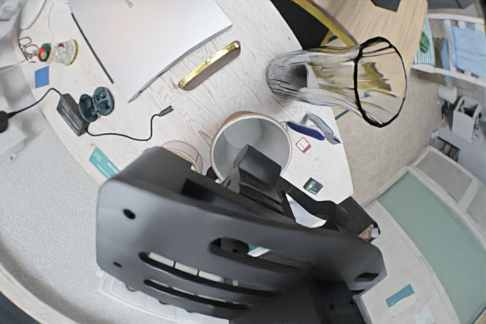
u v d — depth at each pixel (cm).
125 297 21.0
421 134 113.5
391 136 113.6
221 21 18.6
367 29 19.3
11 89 11.9
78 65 19.9
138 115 26.8
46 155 21.9
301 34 58.2
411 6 12.0
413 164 120.8
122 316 19.2
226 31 21.2
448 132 92.6
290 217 12.3
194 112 27.6
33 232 13.1
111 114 26.0
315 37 58.6
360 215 106.6
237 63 24.0
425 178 99.7
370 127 108.8
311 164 34.1
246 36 21.8
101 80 22.5
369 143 116.1
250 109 27.9
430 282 42.7
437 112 98.6
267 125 24.9
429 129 110.4
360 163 125.5
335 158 33.8
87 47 18.6
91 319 13.4
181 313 28.3
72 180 27.0
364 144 116.3
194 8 17.1
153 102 26.0
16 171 13.2
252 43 22.4
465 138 63.2
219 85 25.7
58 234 18.3
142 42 18.9
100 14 14.4
